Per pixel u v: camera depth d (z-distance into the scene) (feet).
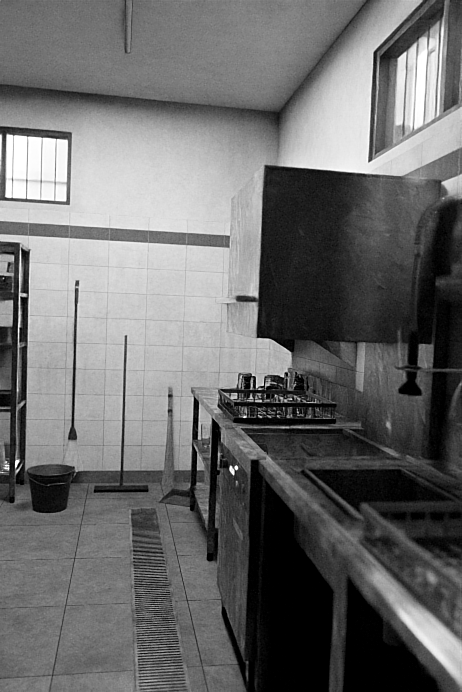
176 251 16.245
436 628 3.316
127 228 15.993
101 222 15.872
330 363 11.844
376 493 6.985
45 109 15.495
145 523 13.282
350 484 6.926
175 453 16.546
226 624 9.081
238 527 7.872
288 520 7.326
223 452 9.039
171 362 16.389
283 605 7.376
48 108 15.506
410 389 5.972
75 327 15.687
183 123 16.104
